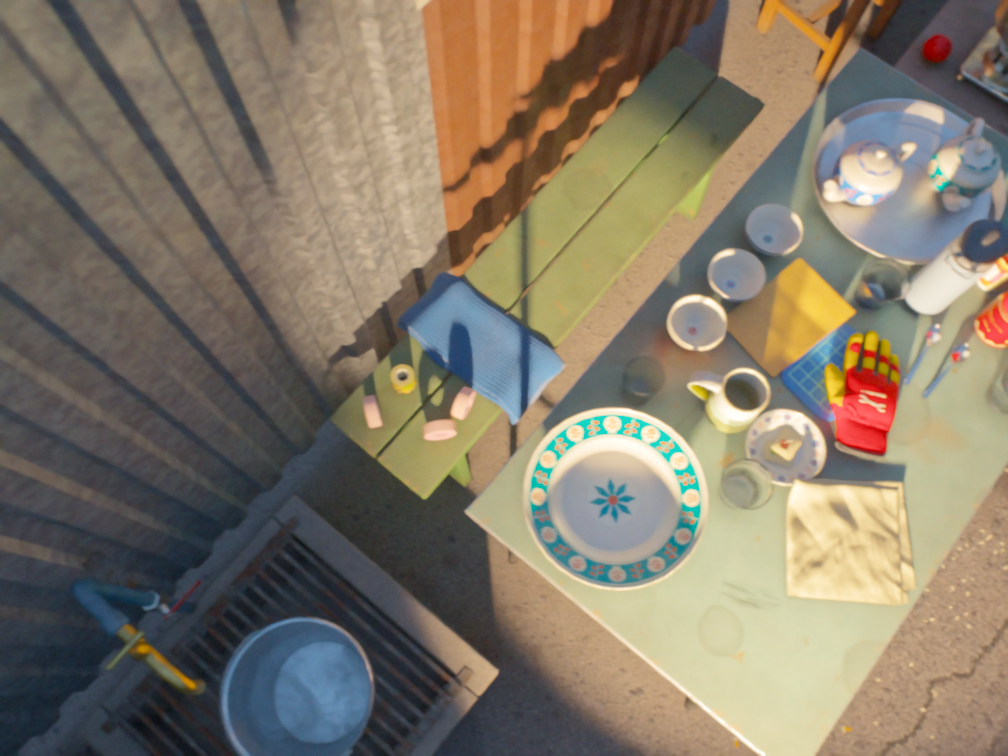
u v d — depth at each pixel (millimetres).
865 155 1699
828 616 1537
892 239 1766
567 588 1551
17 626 1634
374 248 1839
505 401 1981
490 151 2021
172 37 1044
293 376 1973
